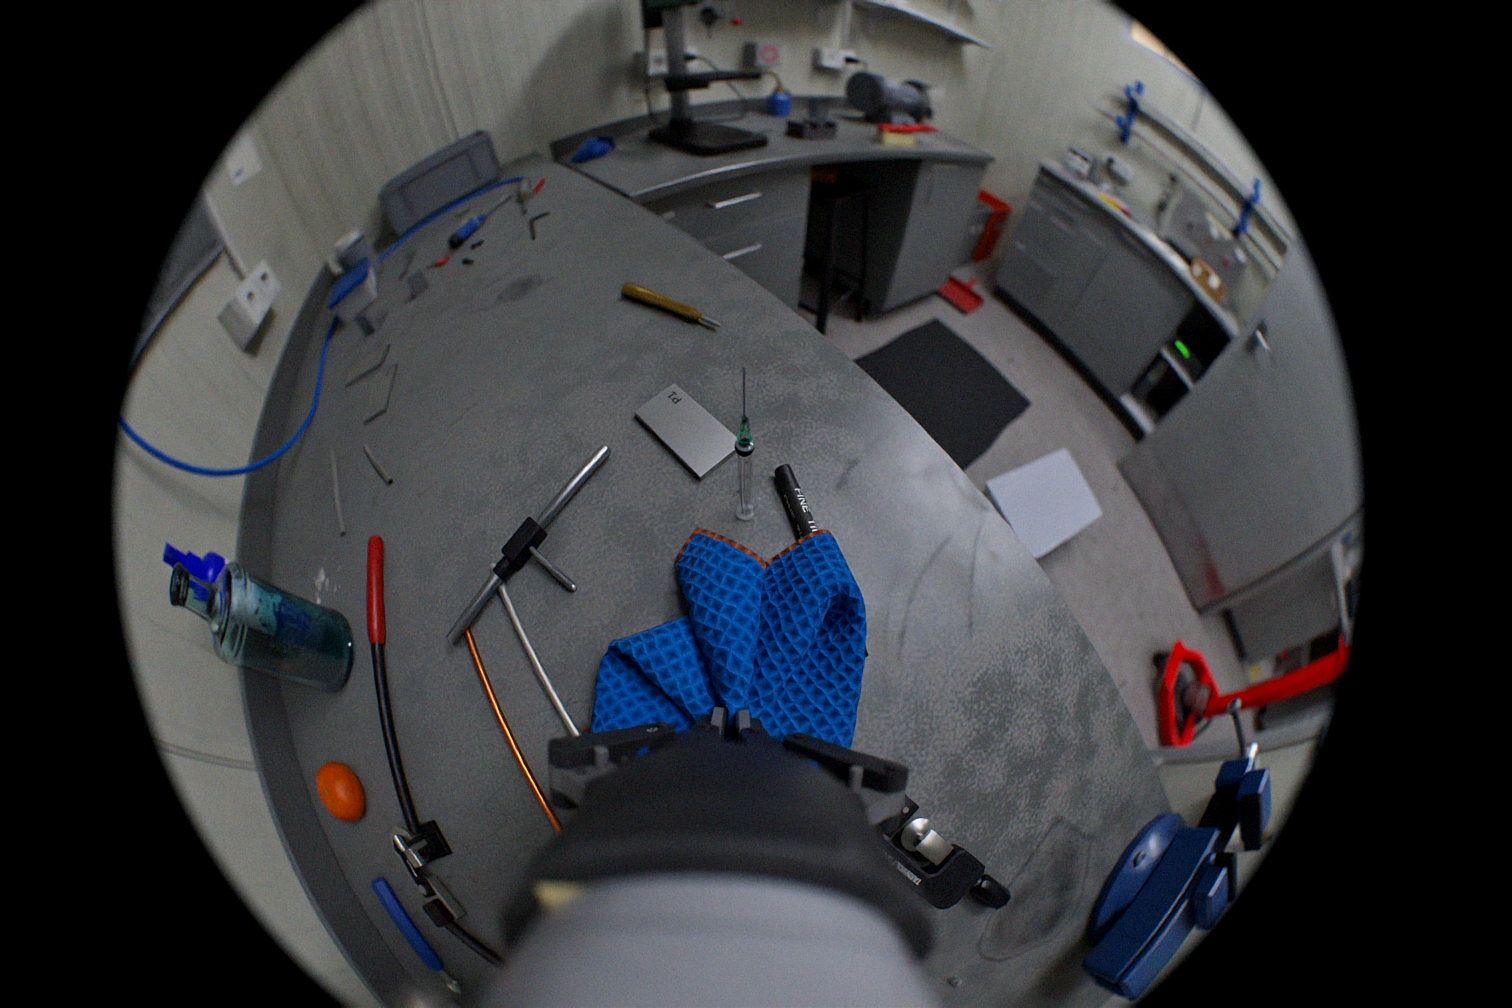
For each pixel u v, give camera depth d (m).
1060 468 1.101
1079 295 1.289
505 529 0.277
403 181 0.482
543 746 0.215
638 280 0.397
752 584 0.232
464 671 0.233
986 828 0.182
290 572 0.258
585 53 0.561
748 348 0.345
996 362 1.565
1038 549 0.987
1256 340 0.408
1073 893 0.138
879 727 0.219
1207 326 0.897
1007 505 1.047
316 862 0.109
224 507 0.196
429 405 0.336
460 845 0.176
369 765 0.191
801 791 0.061
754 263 0.980
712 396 0.322
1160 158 0.570
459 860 0.170
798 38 0.744
